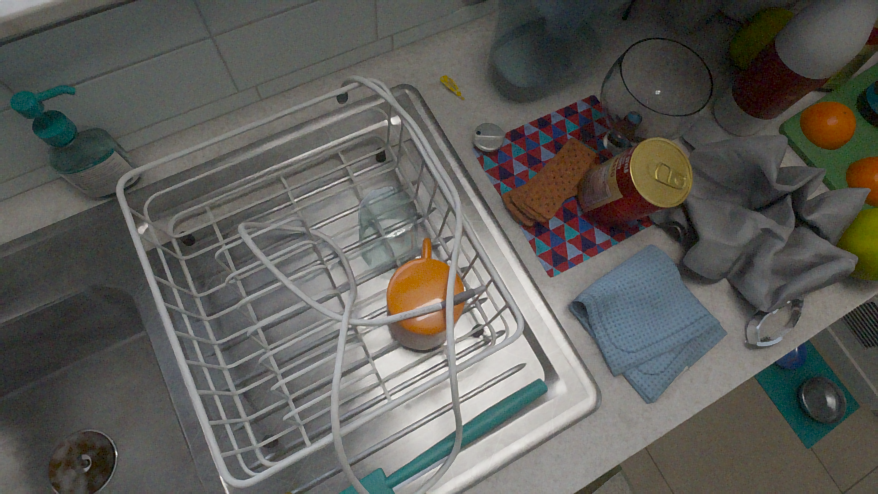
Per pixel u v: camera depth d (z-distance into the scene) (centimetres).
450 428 55.3
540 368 58.2
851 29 52.2
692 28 74.8
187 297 58.1
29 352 62.3
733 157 62.1
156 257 59.4
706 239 58.1
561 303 60.6
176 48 53.5
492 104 69.6
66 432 67.3
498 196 64.9
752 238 58.0
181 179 62.2
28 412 67.8
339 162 64.9
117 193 48.4
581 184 63.5
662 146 55.1
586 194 61.9
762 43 67.9
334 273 60.3
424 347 53.8
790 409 147.9
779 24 67.0
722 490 139.3
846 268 54.4
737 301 62.3
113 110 56.6
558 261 62.3
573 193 64.5
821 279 55.2
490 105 69.5
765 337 60.8
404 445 54.4
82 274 57.5
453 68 71.2
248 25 55.5
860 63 69.2
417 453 54.2
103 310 62.7
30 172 58.4
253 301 58.5
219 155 64.1
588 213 63.0
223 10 52.3
